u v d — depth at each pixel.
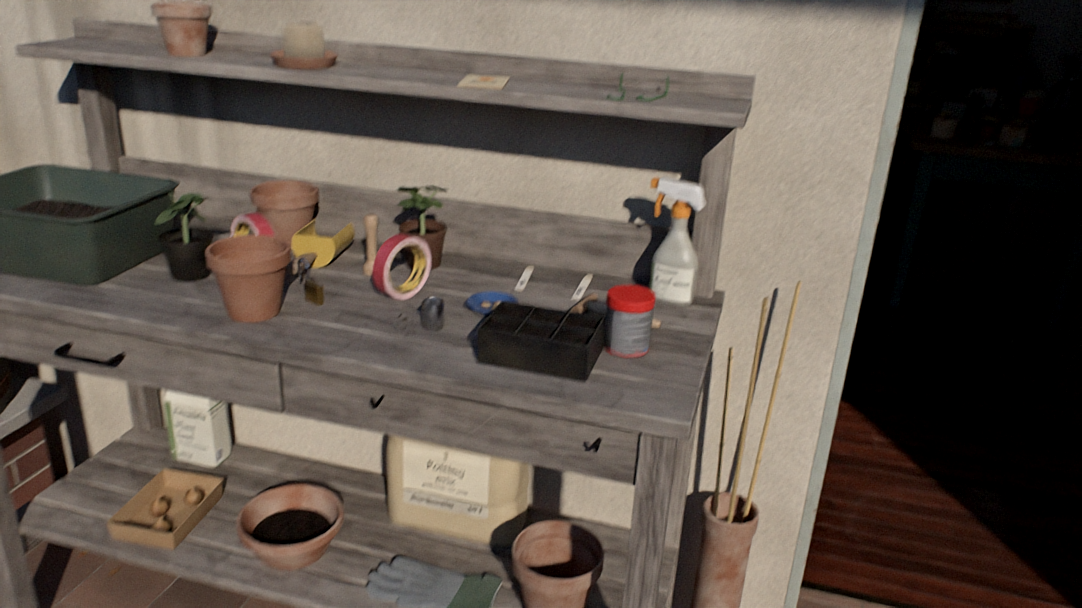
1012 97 4.516
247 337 1.365
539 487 1.969
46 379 2.305
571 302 1.553
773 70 1.494
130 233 1.579
